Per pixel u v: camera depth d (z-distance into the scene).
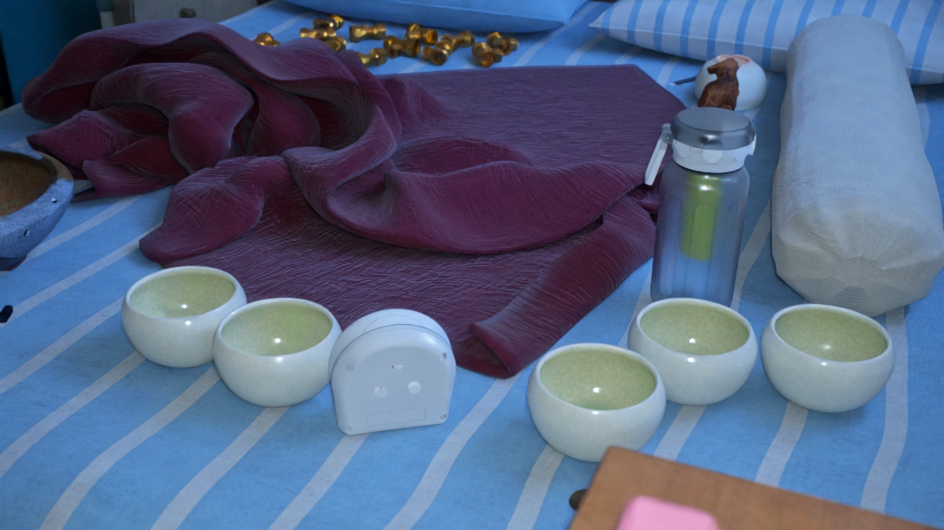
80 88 1.578
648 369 0.957
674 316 1.075
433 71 1.930
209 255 1.273
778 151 1.620
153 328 1.014
